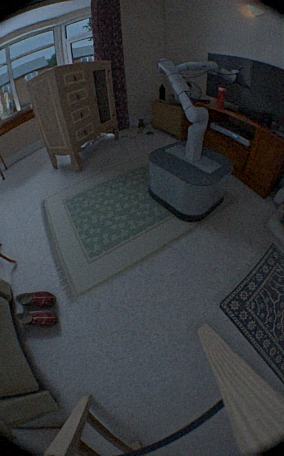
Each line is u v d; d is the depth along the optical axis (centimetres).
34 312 65.5
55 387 44.4
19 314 64.0
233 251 90.2
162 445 6.4
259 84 71.7
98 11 44.9
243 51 66.2
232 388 12.2
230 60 73.5
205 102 121.4
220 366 21.0
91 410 38.5
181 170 87.5
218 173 86.2
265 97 76.2
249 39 48.2
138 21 77.8
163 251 92.8
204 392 44.7
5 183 153.4
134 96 176.6
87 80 98.0
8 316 54.2
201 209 95.6
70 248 94.8
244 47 61.1
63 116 98.9
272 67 49.5
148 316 71.7
